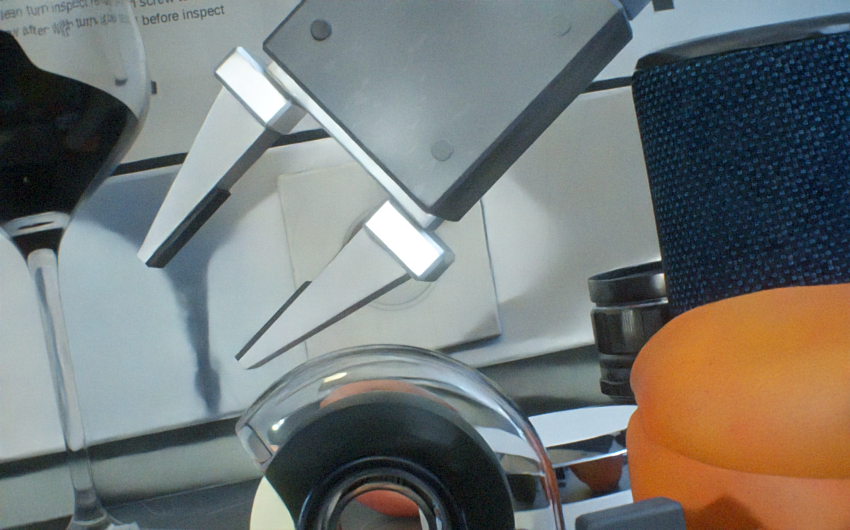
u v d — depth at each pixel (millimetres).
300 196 773
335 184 776
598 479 494
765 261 551
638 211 809
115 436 762
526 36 561
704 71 552
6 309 752
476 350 795
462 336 789
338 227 777
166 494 851
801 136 545
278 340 591
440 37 565
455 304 788
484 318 791
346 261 587
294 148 777
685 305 576
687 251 570
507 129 562
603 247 806
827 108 544
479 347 795
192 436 853
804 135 545
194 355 769
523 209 798
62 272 756
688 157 561
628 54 847
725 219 556
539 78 561
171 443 851
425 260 580
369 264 586
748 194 551
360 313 779
